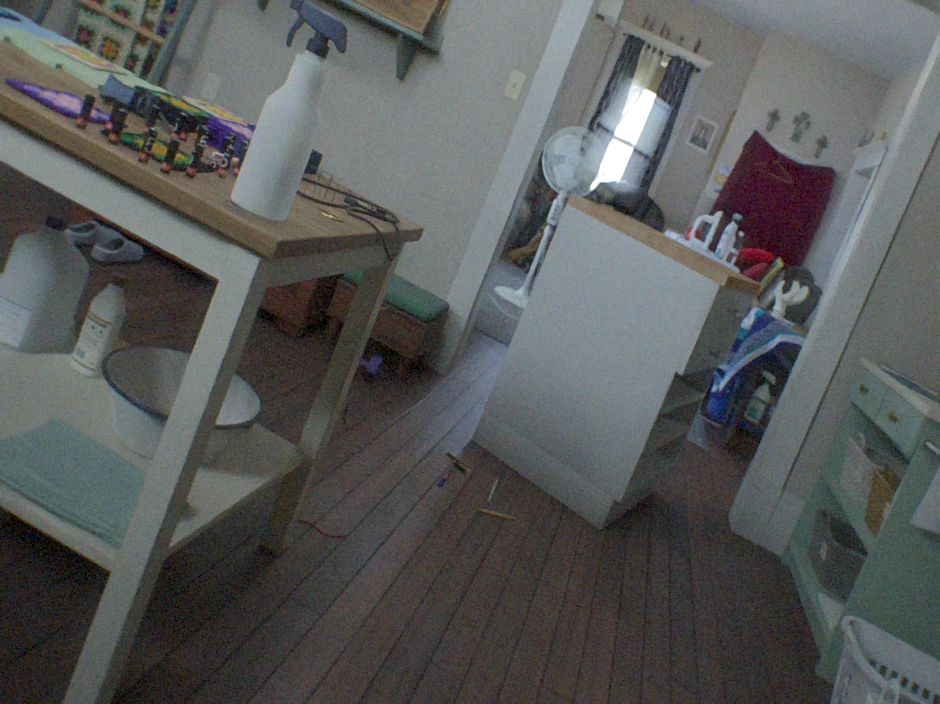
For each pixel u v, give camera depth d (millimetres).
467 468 2754
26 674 1274
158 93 1665
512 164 3532
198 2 3720
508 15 3531
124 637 1246
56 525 1267
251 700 1430
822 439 3416
